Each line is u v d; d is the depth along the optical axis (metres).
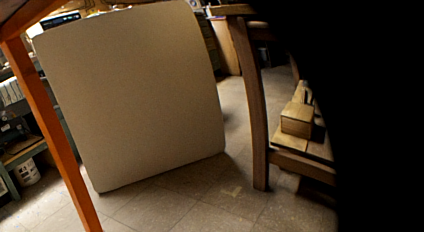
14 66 0.499
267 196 0.843
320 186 0.676
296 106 0.715
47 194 1.659
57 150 0.594
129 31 0.926
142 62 1.006
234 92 1.885
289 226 0.675
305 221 0.635
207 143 1.199
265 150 0.765
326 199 0.613
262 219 0.779
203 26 2.131
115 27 0.921
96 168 1.316
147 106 1.124
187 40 0.909
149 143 1.228
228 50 2.143
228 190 0.996
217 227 0.878
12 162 1.671
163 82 1.049
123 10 0.868
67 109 1.156
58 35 0.960
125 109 1.141
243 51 0.591
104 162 1.296
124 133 1.208
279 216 0.736
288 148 0.693
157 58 0.986
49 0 0.274
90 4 2.021
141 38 0.939
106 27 0.925
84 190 0.662
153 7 0.838
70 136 1.819
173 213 1.056
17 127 1.776
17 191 1.719
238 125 1.388
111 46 0.976
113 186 1.368
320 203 0.627
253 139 0.794
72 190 0.655
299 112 0.671
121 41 0.958
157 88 1.069
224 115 1.581
